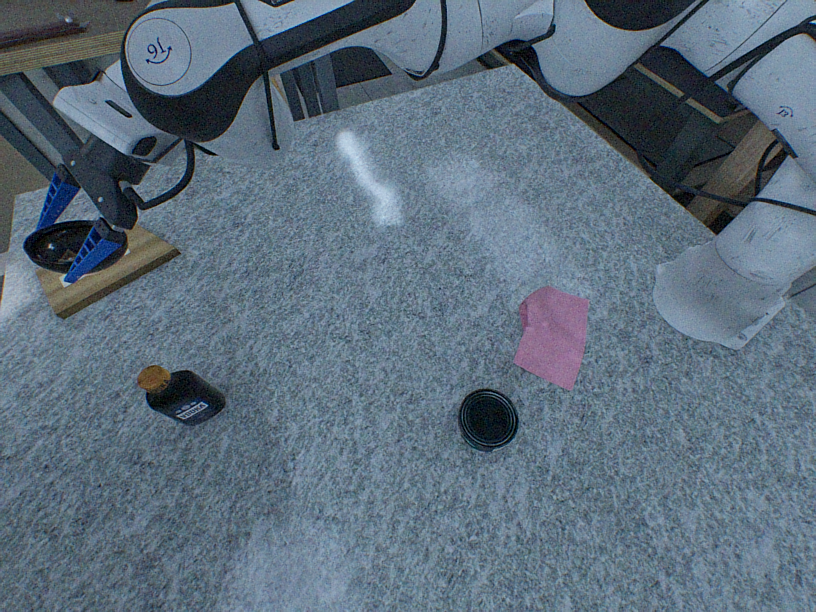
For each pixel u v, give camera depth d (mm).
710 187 1439
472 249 734
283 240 751
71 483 522
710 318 594
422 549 478
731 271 530
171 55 279
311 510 502
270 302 675
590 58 366
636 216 776
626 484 514
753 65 355
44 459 539
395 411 570
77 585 462
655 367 603
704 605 446
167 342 635
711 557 470
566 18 351
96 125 335
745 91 385
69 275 408
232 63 292
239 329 647
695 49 381
